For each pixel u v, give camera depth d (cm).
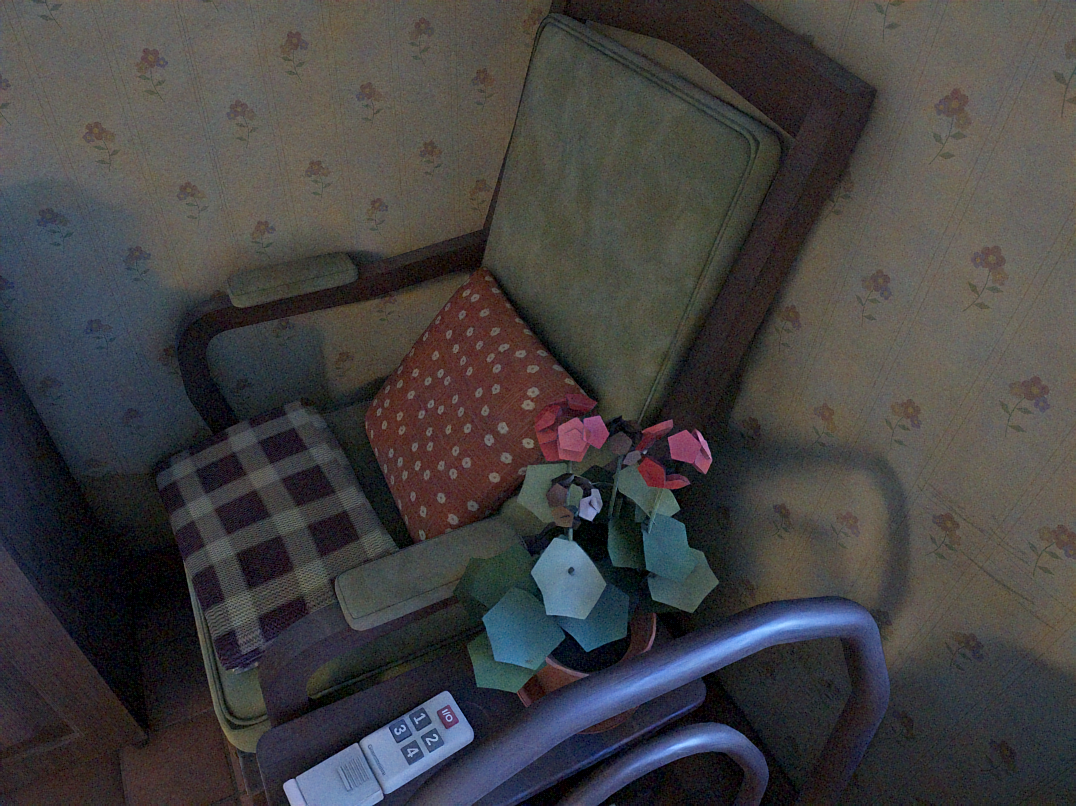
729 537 108.0
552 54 91.1
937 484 71.6
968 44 56.3
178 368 115.0
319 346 125.2
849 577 86.9
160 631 135.7
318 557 90.5
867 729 54.8
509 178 100.9
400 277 114.0
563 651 67.0
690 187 73.1
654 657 40.8
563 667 62.9
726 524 107.7
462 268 116.8
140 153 92.8
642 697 39.9
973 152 58.7
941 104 59.9
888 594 81.8
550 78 91.4
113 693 100.7
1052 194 54.0
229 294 103.9
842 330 77.2
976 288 62.0
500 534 73.9
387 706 71.4
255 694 85.2
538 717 38.3
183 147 94.9
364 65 99.3
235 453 101.9
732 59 73.1
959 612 73.3
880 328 72.6
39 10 78.2
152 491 127.5
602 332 89.0
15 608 83.1
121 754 118.9
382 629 71.9
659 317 79.6
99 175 92.1
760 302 74.5
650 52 92.2
